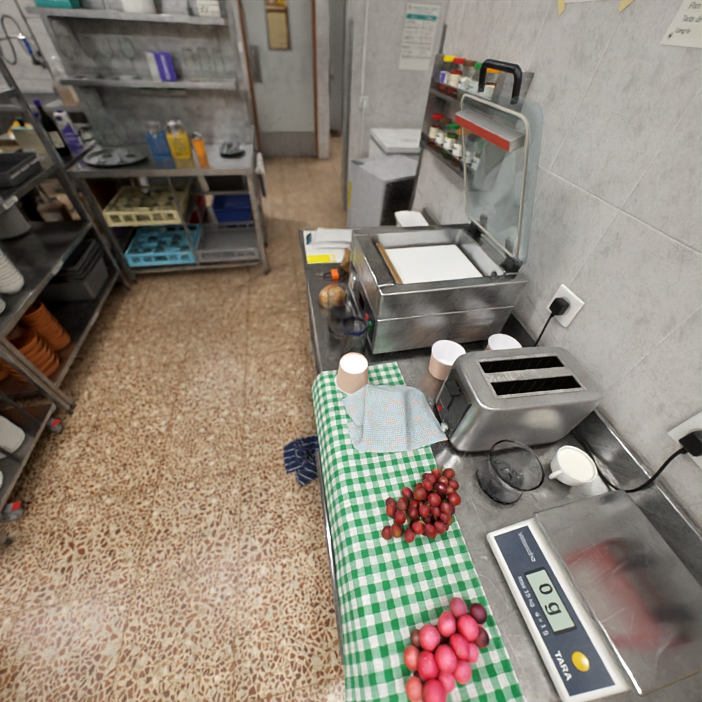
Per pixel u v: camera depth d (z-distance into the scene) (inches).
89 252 82.67
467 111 31.17
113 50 79.51
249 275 108.46
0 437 54.01
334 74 213.92
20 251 71.86
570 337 33.20
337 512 27.18
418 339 37.59
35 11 67.01
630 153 25.69
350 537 25.17
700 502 23.59
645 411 26.70
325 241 56.28
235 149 91.44
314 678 43.20
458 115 31.42
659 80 23.26
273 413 71.50
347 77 113.43
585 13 28.03
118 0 73.96
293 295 101.81
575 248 31.50
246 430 68.31
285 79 171.98
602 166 28.01
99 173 78.07
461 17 45.40
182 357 81.78
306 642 45.64
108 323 89.27
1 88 62.32
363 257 36.52
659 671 18.33
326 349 39.29
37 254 71.31
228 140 95.94
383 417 31.79
